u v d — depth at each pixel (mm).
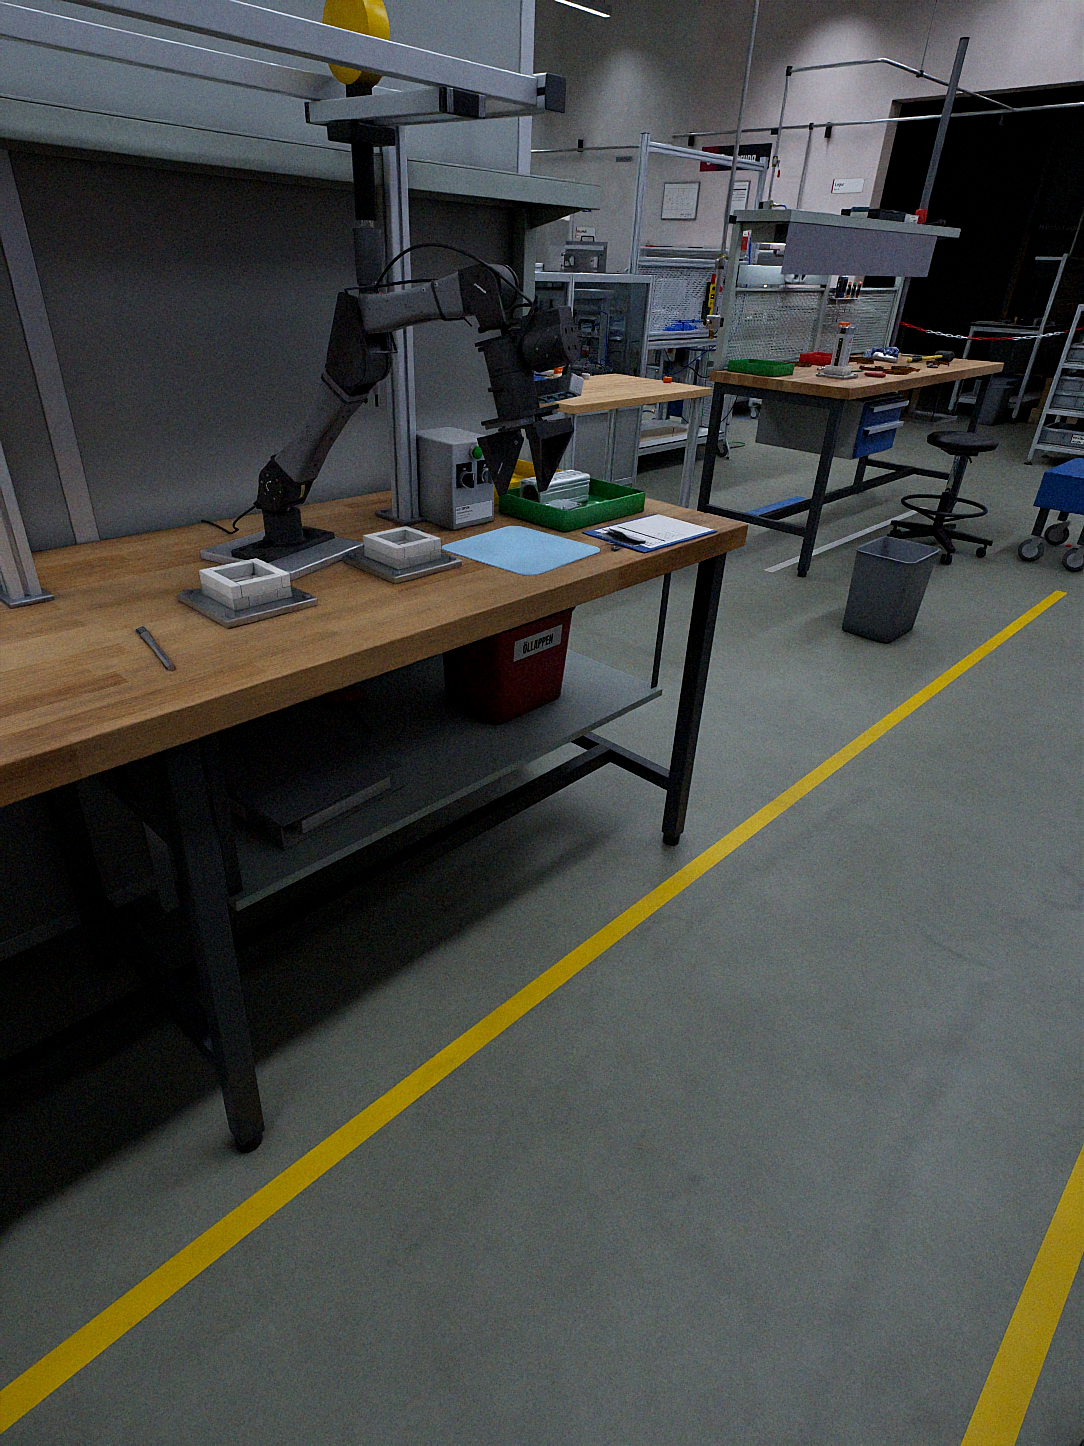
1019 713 3034
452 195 1797
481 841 2236
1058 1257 1365
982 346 12892
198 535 1588
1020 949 1971
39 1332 1215
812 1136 1524
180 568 1425
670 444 6293
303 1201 1383
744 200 8480
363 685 2085
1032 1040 1740
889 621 3499
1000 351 11033
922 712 3009
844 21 7444
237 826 1560
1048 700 3137
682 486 4260
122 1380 1168
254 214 1537
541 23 9423
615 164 9334
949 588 4210
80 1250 1309
